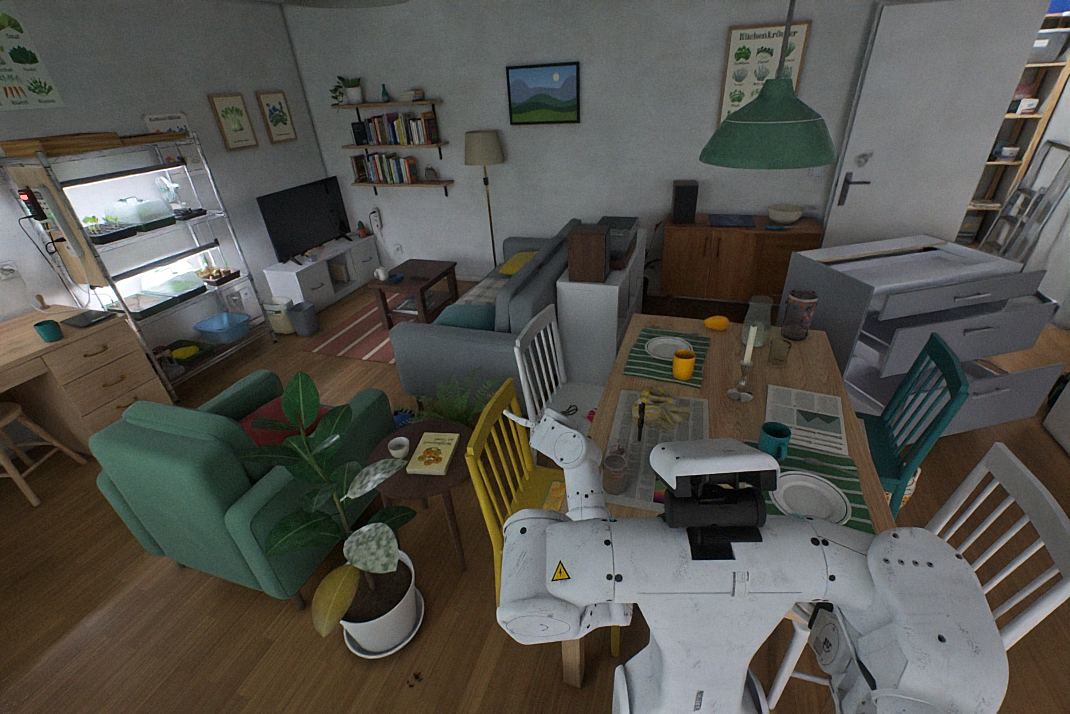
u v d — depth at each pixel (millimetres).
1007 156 4250
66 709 1619
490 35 3681
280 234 4074
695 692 639
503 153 4112
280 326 3991
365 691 1618
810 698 1532
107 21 2966
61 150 2507
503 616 584
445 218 4616
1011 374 2208
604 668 1641
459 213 4540
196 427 1580
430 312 3921
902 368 2236
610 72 3546
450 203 4517
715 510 553
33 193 2473
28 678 1713
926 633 481
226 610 1900
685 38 3297
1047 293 3781
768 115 1171
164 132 3110
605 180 3951
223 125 3721
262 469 1734
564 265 2935
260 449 1298
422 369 2726
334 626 1435
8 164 2531
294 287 4142
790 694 1544
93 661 1753
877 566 530
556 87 3699
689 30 3267
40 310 2709
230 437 1595
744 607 569
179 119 3429
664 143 3669
